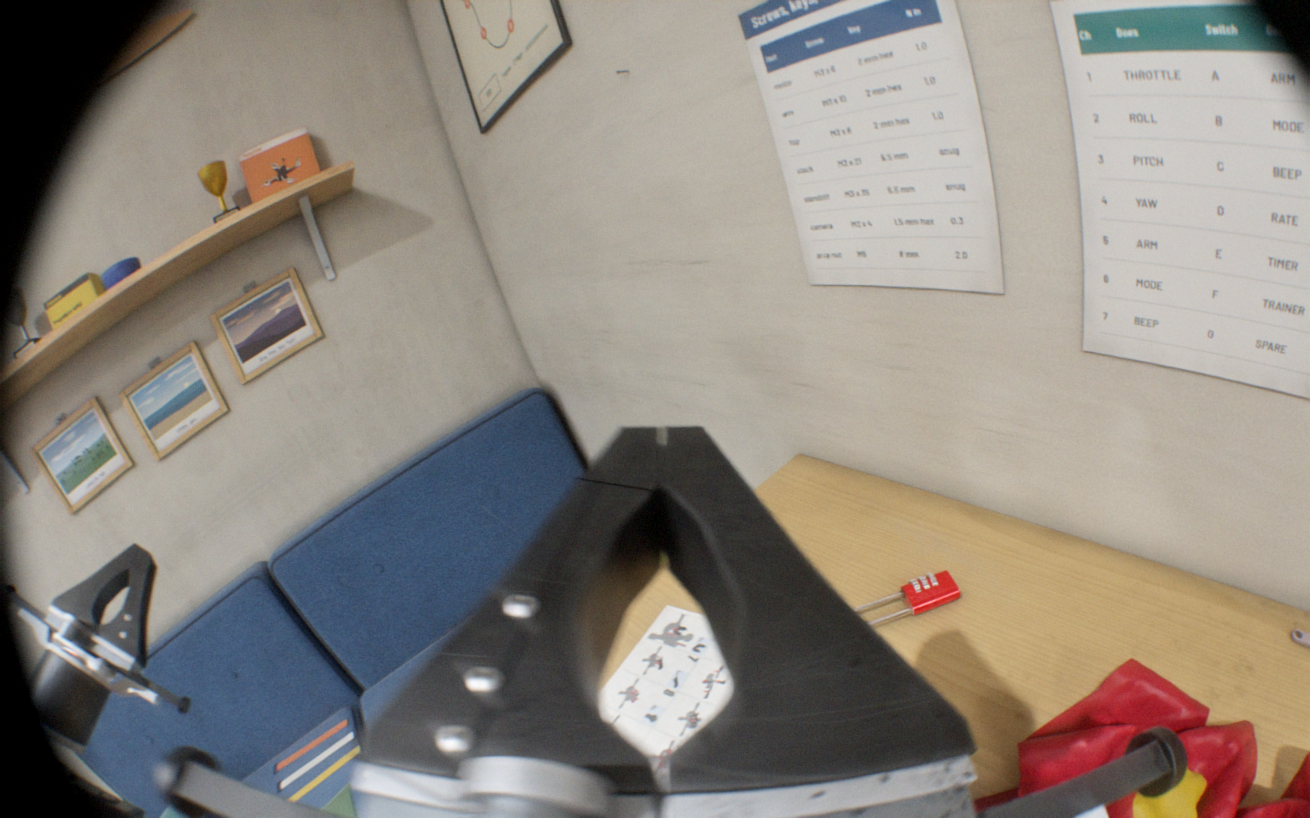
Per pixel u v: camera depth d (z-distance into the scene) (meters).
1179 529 0.310
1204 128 0.165
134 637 0.181
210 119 0.573
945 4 0.238
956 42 0.253
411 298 1.042
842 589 0.453
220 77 0.548
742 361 0.659
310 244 0.838
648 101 0.505
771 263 0.529
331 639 0.920
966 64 0.260
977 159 0.303
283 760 0.742
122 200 0.490
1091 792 0.051
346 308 0.939
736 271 0.575
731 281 0.590
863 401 0.541
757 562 0.082
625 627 0.485
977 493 0.481
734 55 0.392
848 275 0.461
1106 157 0.229
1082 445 0.361
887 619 0.396
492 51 0.642
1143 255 0.245
